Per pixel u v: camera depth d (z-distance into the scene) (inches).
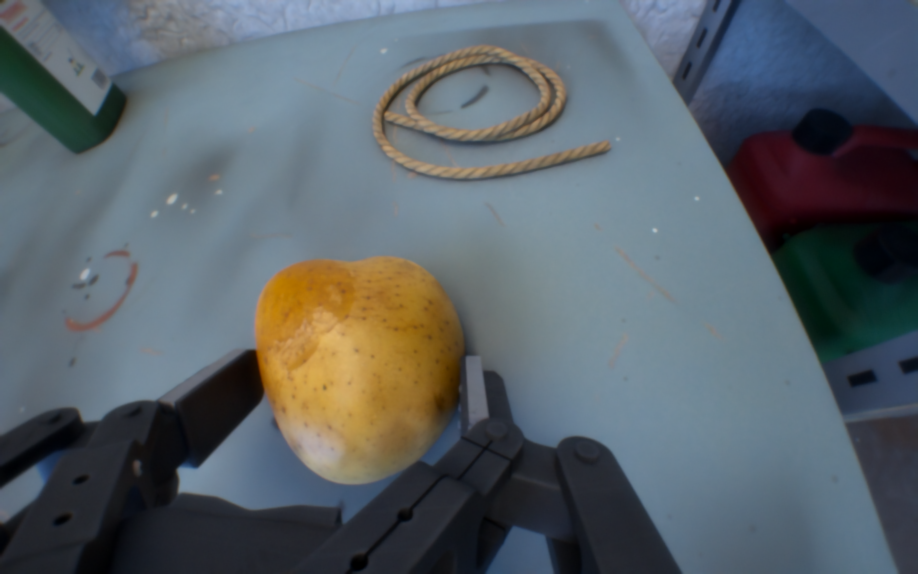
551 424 5.29
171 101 11.69
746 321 5.71
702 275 6.22
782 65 14.41
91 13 11.75
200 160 9.58
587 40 10.51
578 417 5.30
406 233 7.39
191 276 7.48
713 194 7.09
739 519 4.37
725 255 6.36
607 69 9.62
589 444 2.65
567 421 5.29
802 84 15.16
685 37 13.68
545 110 8.50
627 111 8.63
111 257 8.11
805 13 8.25
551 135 8.43
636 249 6.63
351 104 9.99
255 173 8.95
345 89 10.45
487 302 6.41
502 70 10.05
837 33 7.46
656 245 6.63
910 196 13.19
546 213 7.27
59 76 9.19
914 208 13.13
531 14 11.71
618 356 5.68
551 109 8.51
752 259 6.26
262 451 5.50
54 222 9.21
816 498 4.33
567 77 9.58
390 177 8.27
